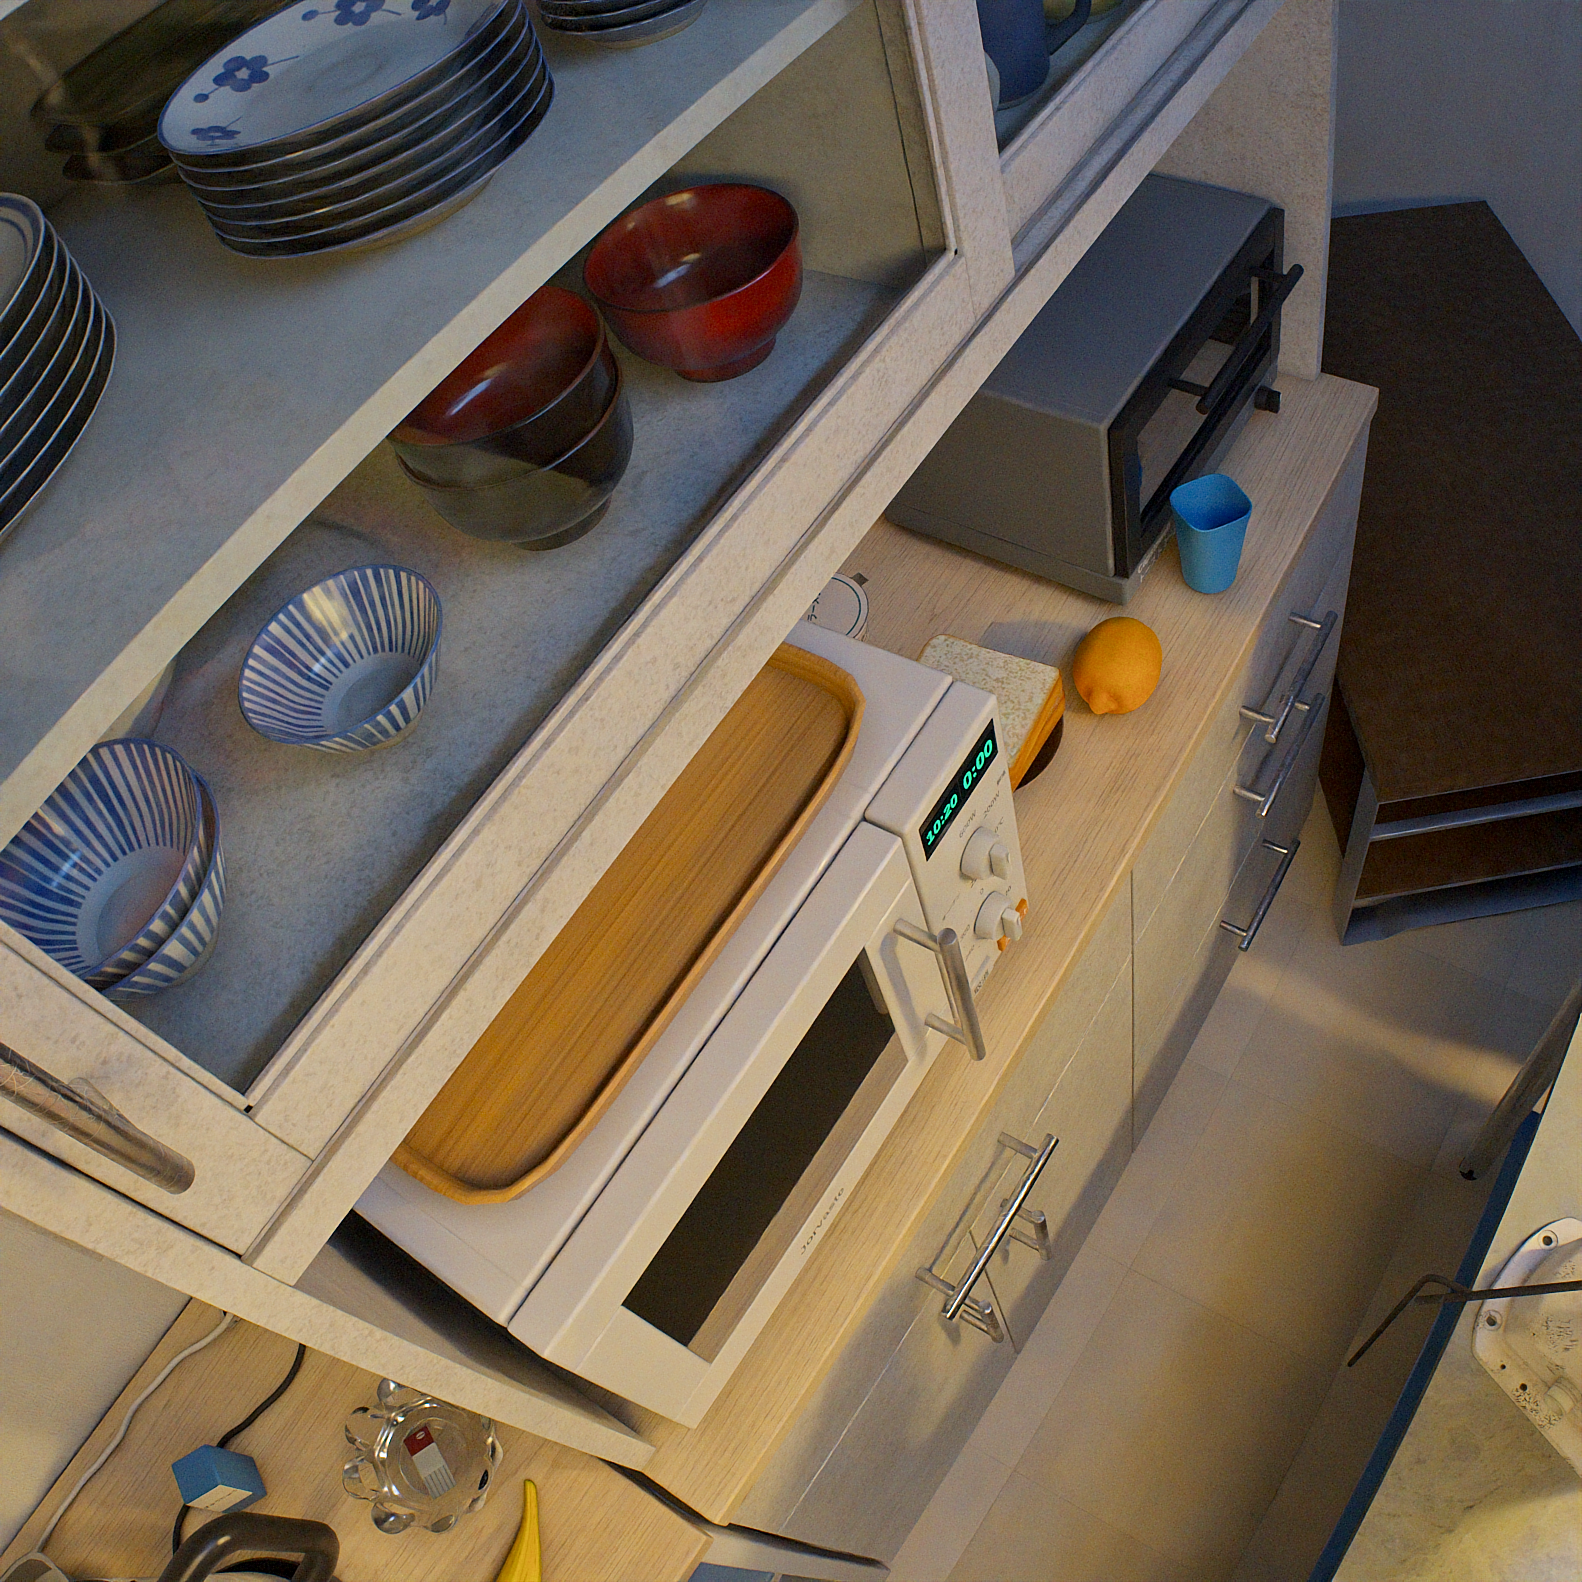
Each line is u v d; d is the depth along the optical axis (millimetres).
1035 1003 1038
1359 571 1782
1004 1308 1430
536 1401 724
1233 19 845
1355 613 1744
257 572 725
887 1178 985
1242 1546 1510
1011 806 942
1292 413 1337
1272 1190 1765
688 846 820
